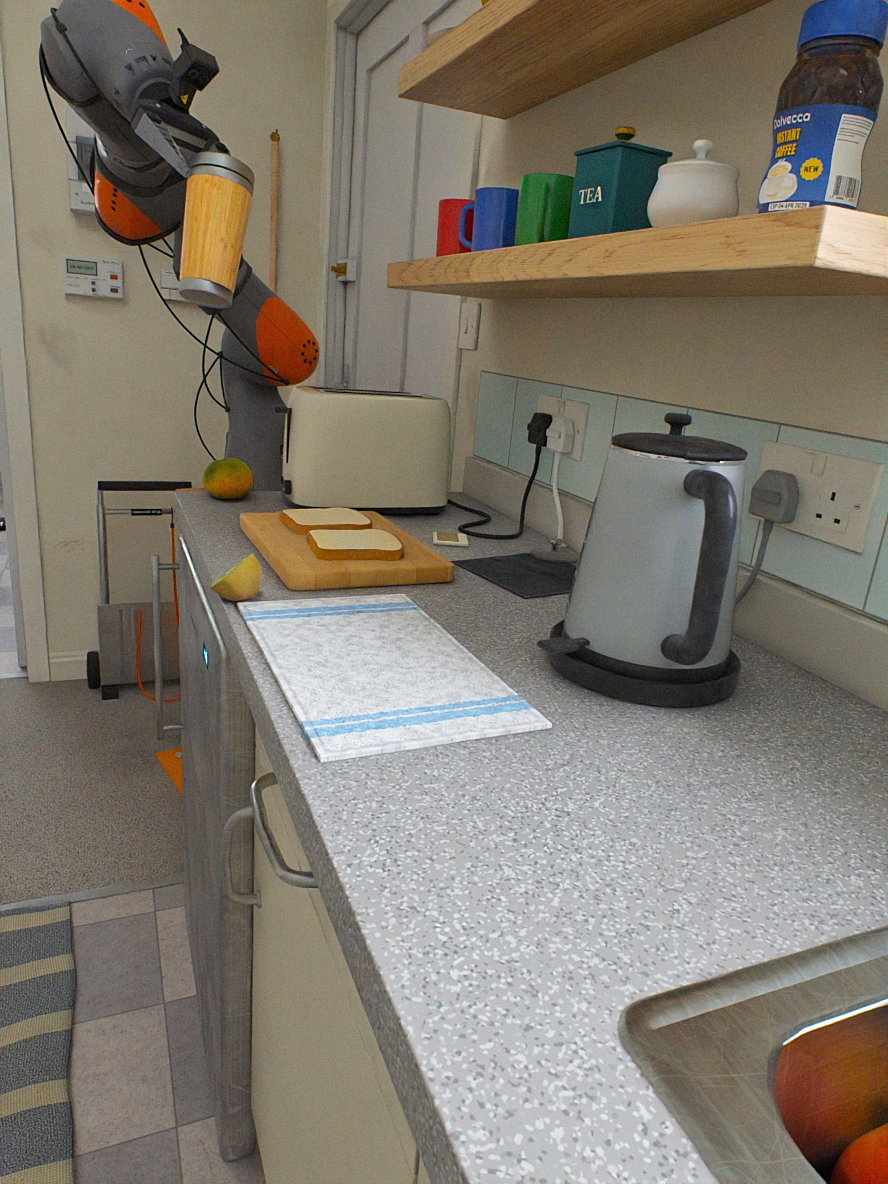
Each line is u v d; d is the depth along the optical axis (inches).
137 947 61.50
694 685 26.93
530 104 49.44
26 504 95.29
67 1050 52.03
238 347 69.82
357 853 18.20
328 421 47.57
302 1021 29.54
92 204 85.80
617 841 19.50
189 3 86.18
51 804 77.95
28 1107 48.16
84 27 41.00
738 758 24.08
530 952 15.71
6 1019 54.07
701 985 15.06
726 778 22.87
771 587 33.02
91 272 89.61
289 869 23.95
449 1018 14.03
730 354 35.63
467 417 61.45
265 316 66.67
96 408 95.37
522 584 39.18
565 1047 13.66
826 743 25.54
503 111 51.49
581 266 32.30
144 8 42.22
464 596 36.77
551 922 16.58
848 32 24.16
